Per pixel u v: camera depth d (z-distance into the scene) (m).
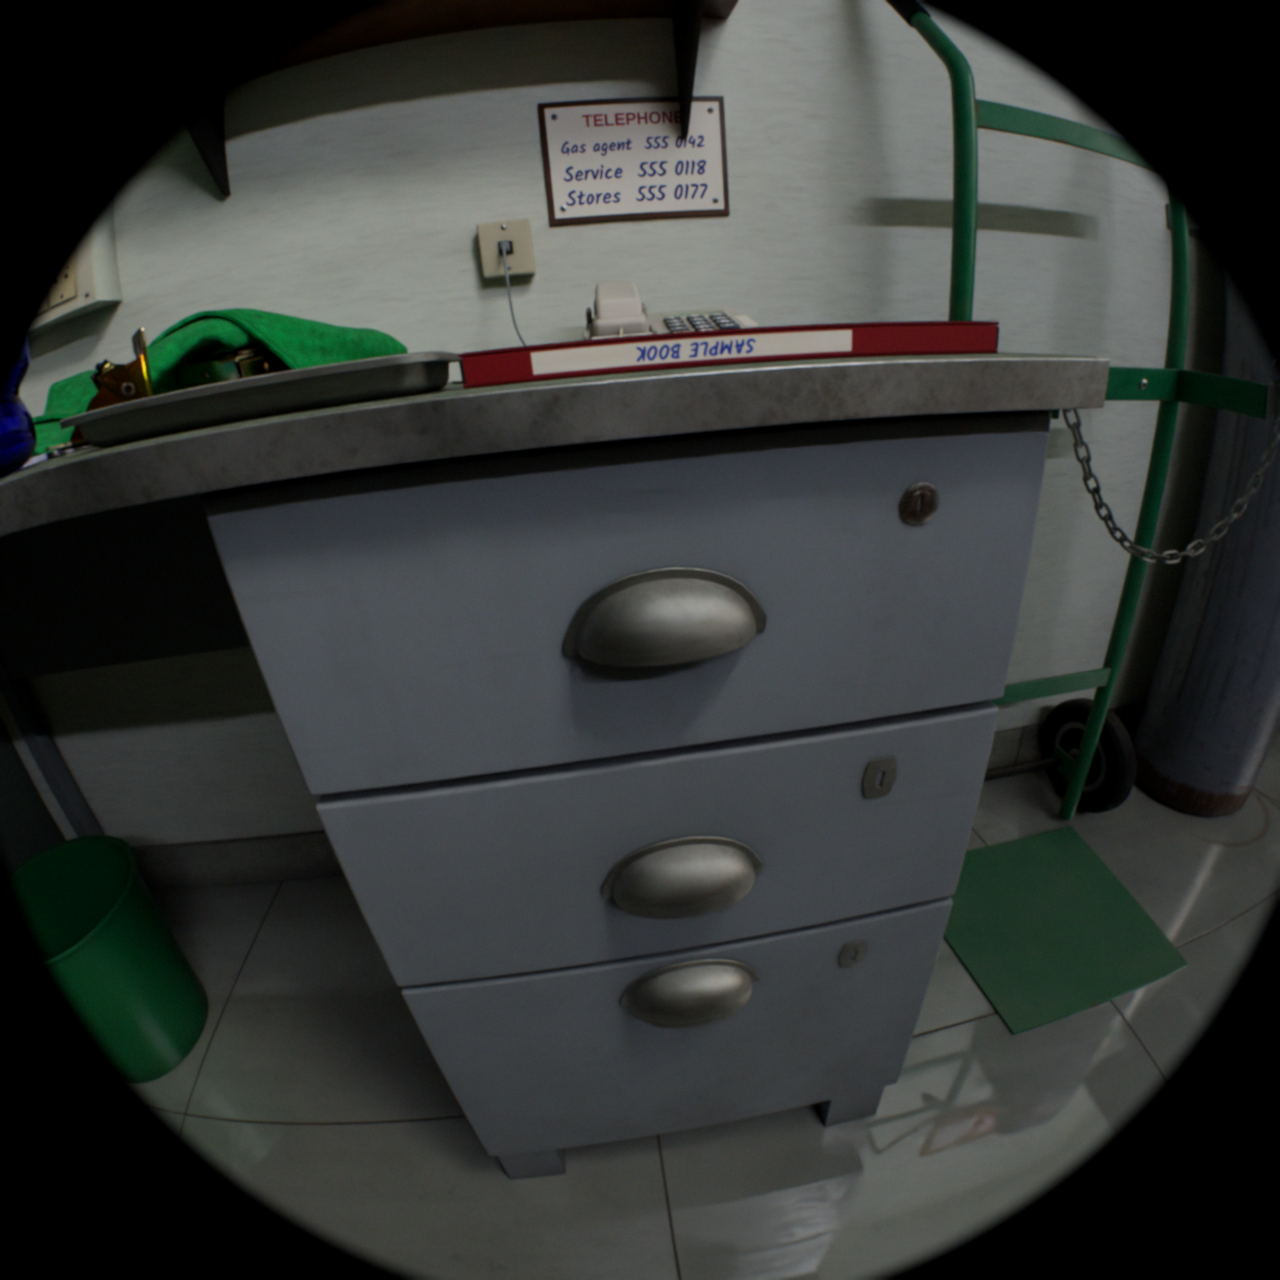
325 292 0.653
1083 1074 0.597
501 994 0.399
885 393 0.245
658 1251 0.500
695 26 0.501
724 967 0.410
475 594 0.278
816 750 0.343
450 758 0.314
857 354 0.283
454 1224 0.526
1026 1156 0.528
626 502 0.269
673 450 0.262
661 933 0.392
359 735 0.301
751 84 0.615
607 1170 0.578
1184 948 0.712
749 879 0.359
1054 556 0.928
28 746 0.788
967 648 0.327
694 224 0.675
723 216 0.675
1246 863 0.812
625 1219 0.531
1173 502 0.916
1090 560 0.940
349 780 0.311
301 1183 0.551
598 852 0.354
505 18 0.538
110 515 0.682
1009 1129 0.561
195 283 0.624
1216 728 0.857
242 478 0.226
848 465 0.275
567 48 0.578
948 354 0.282
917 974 0.456
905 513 0.287
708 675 0.313
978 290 0.742
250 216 0.605
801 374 0.238
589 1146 0.603
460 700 0.300
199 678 0.829
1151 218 0.715
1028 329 0.771
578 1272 0.482
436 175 0.619
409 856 0.338
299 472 0.229
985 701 0.358
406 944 0.368
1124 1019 0.646
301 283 0.645
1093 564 0.944
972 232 0.558
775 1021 0.455
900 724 0.345
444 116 0.593
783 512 0.281
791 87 0.620
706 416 0.241
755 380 0.237
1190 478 0.901
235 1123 0.609
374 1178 0.567
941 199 0.690
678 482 0.268
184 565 0.723
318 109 0.568
